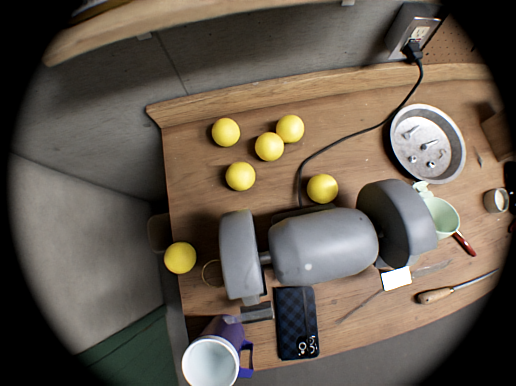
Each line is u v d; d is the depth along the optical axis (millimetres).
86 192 872
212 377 375
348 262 348
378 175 563
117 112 524
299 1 211
